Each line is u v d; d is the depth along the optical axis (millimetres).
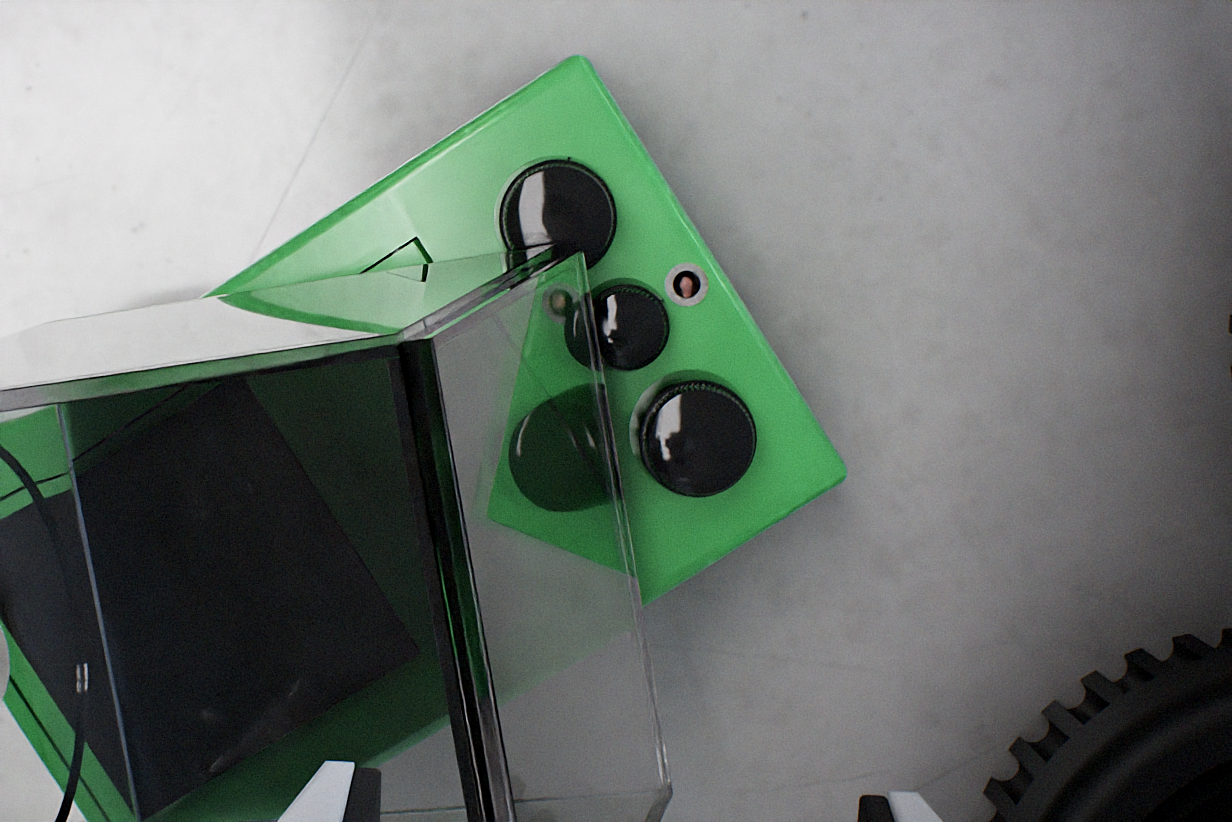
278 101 351
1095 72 344
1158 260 345
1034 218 346
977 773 353
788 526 351
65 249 354
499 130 308
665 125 348
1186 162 344
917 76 345
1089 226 346
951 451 349
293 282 313
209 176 352
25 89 353
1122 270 346
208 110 351
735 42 346
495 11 348
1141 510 348
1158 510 348
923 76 345
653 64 347
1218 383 346
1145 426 347
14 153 353
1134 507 348
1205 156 344
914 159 346
